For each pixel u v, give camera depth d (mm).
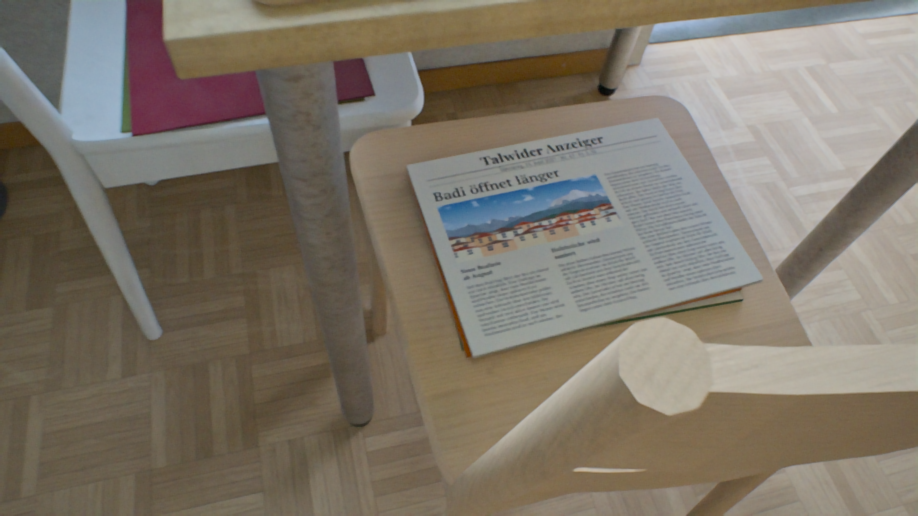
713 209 636
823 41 1561
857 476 970
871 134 1390
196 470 913
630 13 355
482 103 1362
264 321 1049
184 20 305
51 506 873
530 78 1405
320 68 383
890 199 739
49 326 1019
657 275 588
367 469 930
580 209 625
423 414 524
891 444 226
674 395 142
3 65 564
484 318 552
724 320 584
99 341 1010
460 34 338
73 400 956
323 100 403
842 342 1098
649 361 145
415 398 994
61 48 1077
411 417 977
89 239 1113
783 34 1566
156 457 919
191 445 931
